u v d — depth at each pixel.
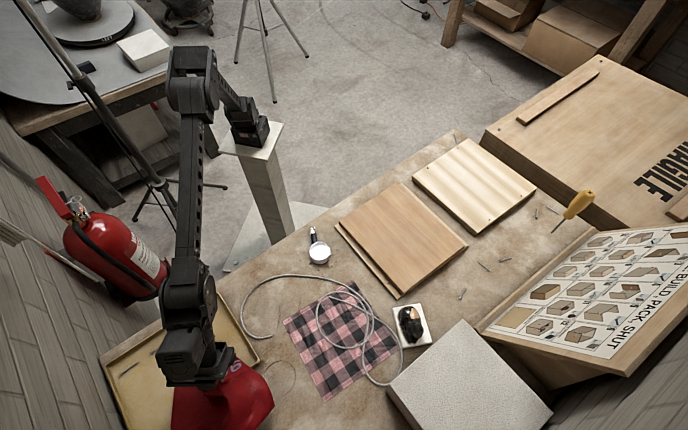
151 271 1.272
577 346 0.691
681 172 1.254
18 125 1.545
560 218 1.092
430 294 0.976
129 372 0.893
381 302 0.967
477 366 0.792
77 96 1.618
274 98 2.485
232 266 1.866
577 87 1.451
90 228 1.064
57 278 1.001
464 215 1.075
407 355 0.899
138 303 1.532
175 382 0.736
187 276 0.660
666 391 0.530
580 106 1.422
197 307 0.662
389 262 0.993
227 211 2.056
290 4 3.112
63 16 1.845
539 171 1.291
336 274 1.010
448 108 2.452
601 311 0.741
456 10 2.549
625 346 0.634
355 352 0.900
